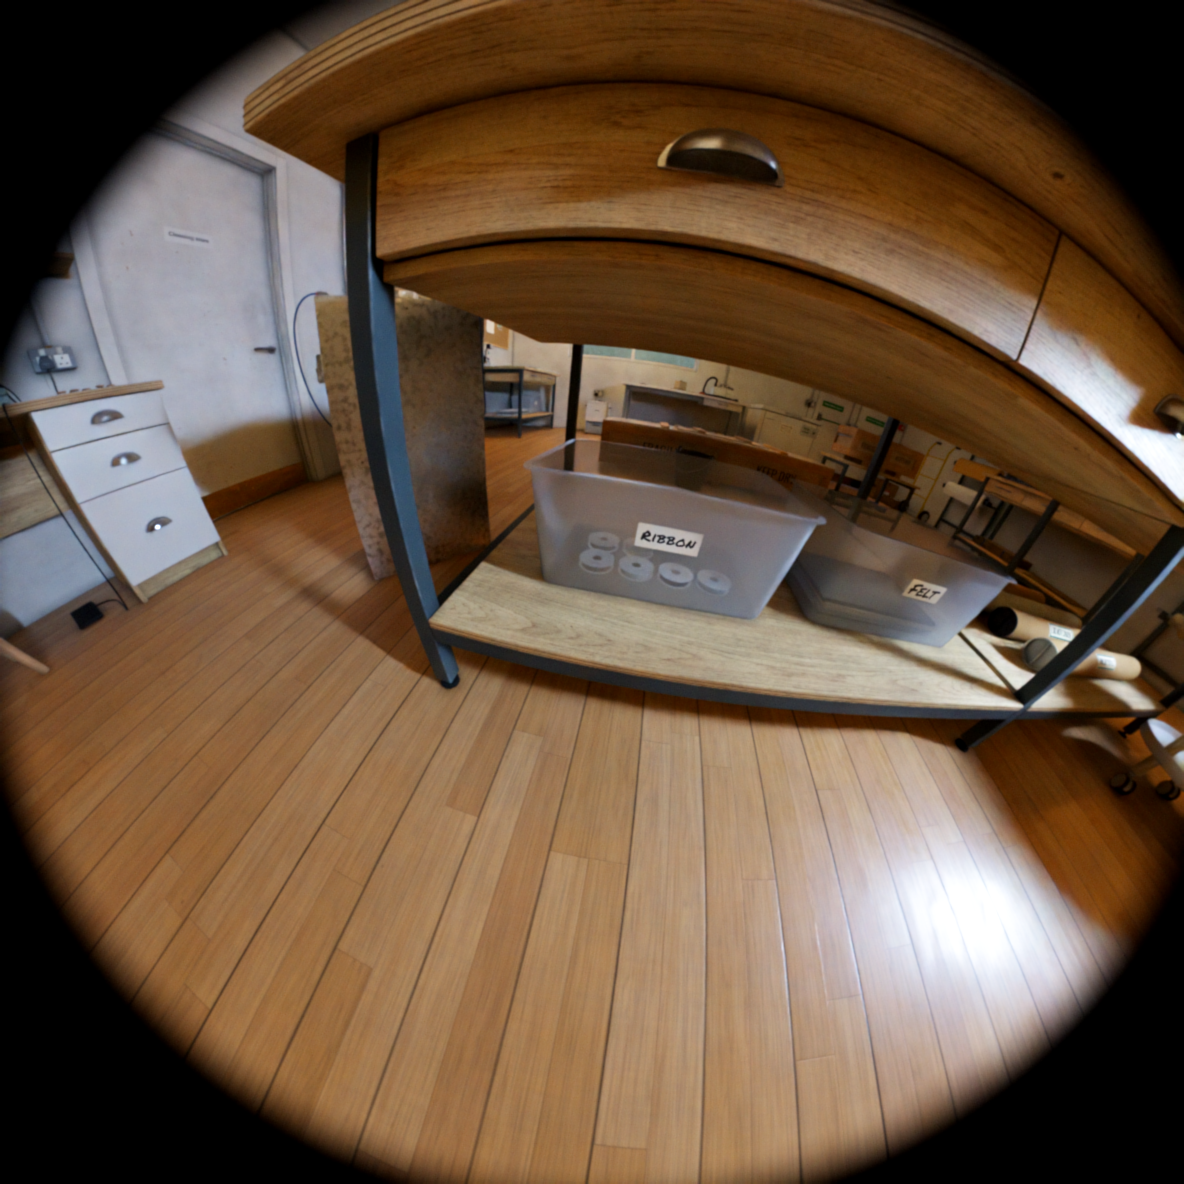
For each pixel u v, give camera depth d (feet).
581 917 0.956
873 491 12.428
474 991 0.639
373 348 0.785
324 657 1.900
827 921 0.882
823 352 1.035
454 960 0.722
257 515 3.809
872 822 1.284
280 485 4.744
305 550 3.095
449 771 1.460
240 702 1.376
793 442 11.517
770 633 1.762
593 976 0.751
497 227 0.559
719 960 0.802
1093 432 0.455
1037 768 1.329
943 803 1.294
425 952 0.719
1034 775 1.285
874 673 1.503
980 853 0.956
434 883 0.968
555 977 0.734
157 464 1.638
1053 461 0.843
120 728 0.824
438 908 0.882
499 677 2.091
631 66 0.262
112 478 1.214
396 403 0.984
